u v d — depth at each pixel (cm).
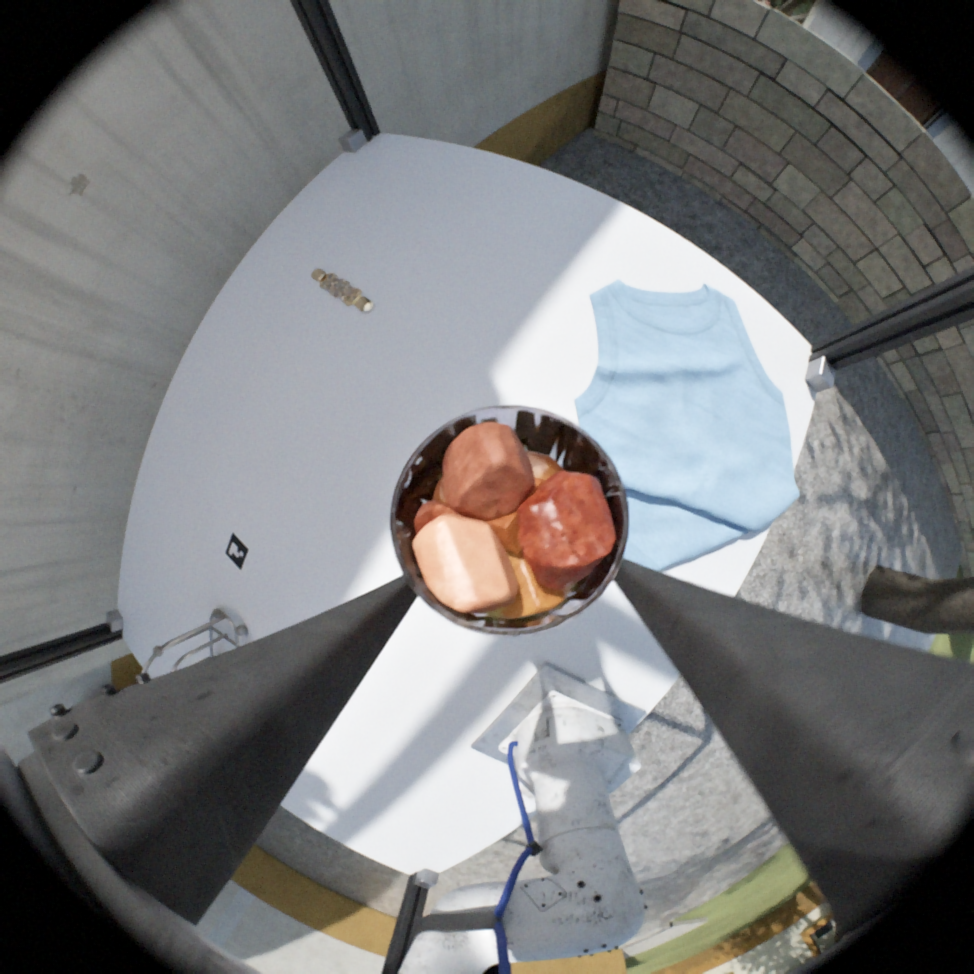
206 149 24.6
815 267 105.9
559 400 35.6
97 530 43.8
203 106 16.6
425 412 36.5
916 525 105.0
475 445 11.5
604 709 33.7
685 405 34.5
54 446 26.7
